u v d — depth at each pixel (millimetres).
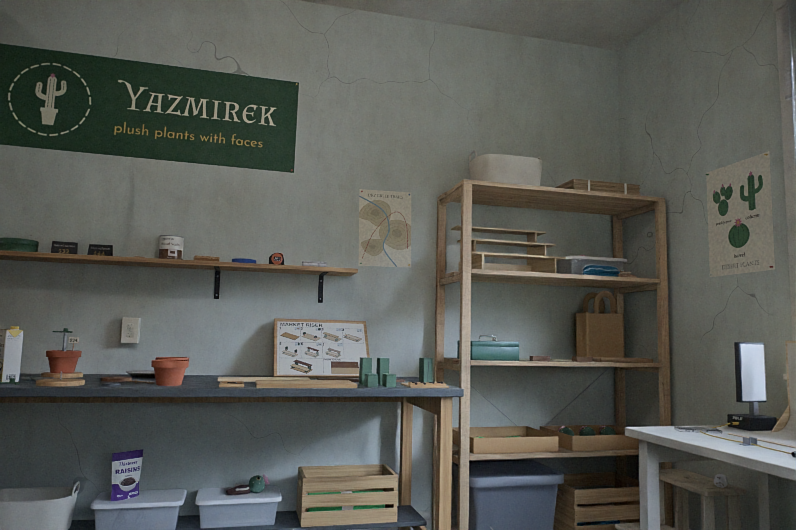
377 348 3076
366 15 3246
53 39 2839
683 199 3011
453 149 3293
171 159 2917
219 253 2930
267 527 2534
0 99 2755
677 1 3080
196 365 2851
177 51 2977
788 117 2417
